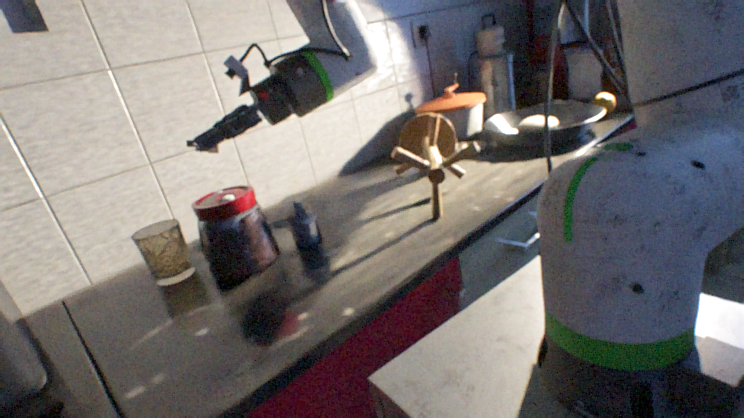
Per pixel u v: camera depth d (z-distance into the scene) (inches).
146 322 27.43
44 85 30.83
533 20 65.74
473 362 20.22
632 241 12.94
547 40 62.07
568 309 15.36
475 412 17.62
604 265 13.64
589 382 15.89
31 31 29.90
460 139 52.63
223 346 23.29
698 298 14.39
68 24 31.23
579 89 58.89
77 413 20.63
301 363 21.13
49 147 31.58
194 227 39.86
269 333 23.54
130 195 35.76
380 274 27.03
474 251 32.02
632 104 18.70
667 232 12.74
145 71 35.10
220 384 20.47
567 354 16.33
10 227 30.77
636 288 13.68
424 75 58.07
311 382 22.96
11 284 31.31
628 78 18.64
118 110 34.22
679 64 16.27
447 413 17.85
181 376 21.63
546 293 16.51
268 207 44.49
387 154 54.90
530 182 36.19
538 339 20.75
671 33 16.25
